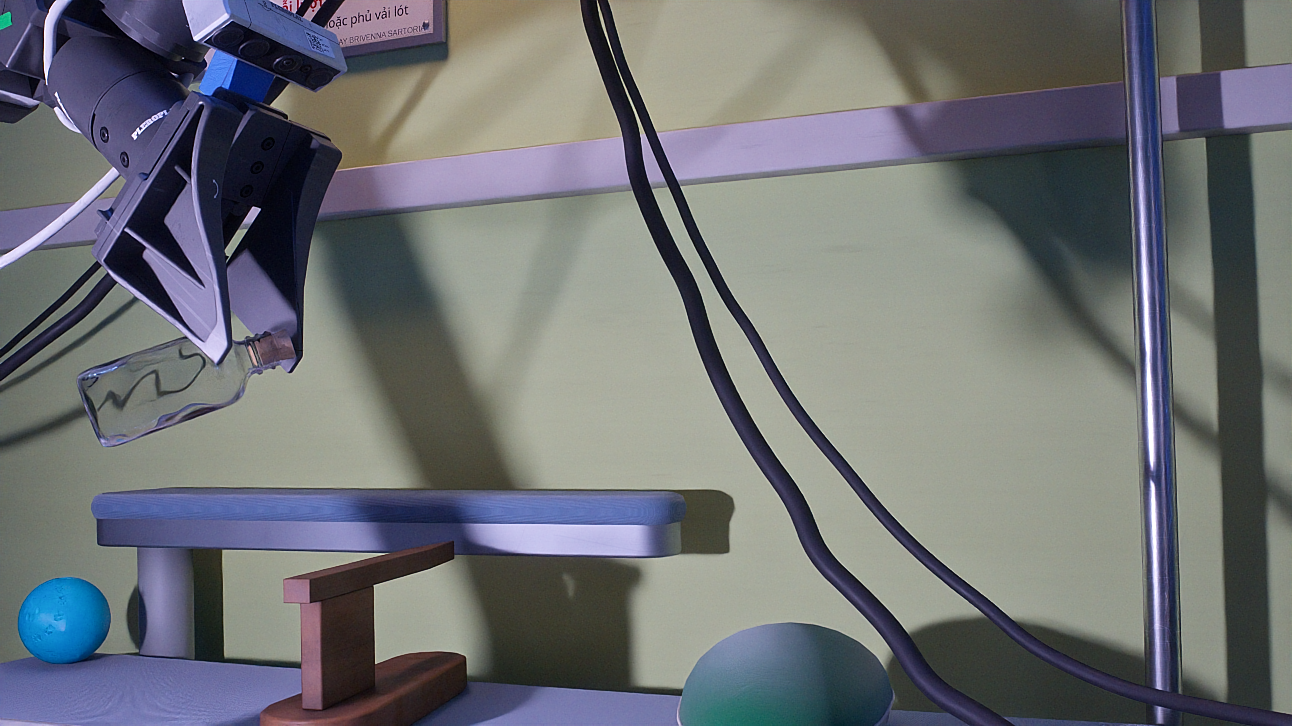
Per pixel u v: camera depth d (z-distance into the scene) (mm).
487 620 1331
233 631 1460
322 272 1424
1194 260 1077
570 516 1165
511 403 1327
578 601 1292
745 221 1234
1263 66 1029
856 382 1188
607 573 1280
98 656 1329
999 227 1141
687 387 1252
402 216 1385
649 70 1277
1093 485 1104
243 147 628
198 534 1316
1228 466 1063
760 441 788
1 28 657
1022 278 1132
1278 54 1055
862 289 1188
